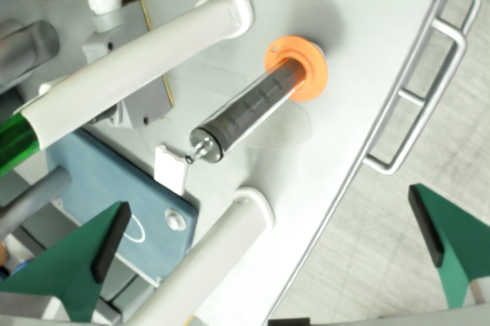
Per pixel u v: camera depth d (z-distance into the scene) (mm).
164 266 464
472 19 399
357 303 1700
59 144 454
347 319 1786
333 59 255
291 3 250
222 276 311
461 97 1070
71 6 352
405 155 369
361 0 227
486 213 1191
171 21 234
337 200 351
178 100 342
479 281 82
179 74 327
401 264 1473
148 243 456
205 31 241
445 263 103
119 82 199
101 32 296
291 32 260
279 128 304
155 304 270
